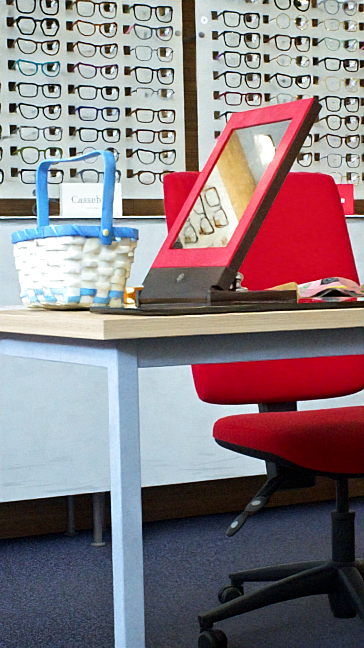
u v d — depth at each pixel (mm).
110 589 3440
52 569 3685
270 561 3721
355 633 2976
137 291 2291
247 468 4167
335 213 3354
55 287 2025
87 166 4090
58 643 2953
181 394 4054
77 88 4006
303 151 4445
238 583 3216
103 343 1783
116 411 1748
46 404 3854
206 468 4100
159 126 4199
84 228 2009
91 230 2014
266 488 2936
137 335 1714
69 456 3891
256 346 1841
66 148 4057
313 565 3022
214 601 3291
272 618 3120
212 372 3105
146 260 3989
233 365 3130
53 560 3800
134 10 4083
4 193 3970
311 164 4461
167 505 4382
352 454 2721
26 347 2016
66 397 3882
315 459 2697
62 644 2944
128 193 4156
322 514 4401
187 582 3496
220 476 4123
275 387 3187
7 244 3787
